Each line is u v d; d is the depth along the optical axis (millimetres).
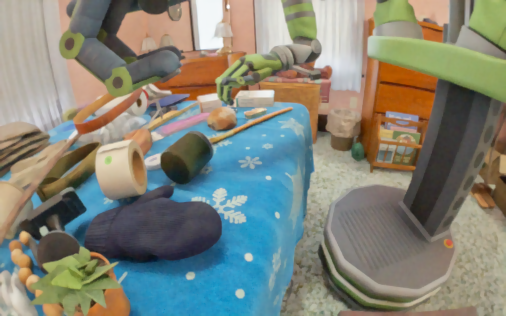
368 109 1656
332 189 1407
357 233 771
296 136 662
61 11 1078
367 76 1696
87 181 472
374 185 1017
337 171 1591
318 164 1689
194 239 264
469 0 333
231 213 375
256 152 559
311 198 1345
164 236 264
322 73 1686
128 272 263
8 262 219
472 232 893
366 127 1709
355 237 755
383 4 523
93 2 66
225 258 293
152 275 263
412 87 1333
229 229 342
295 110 840
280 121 737
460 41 283
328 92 1890
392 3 485
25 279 187
